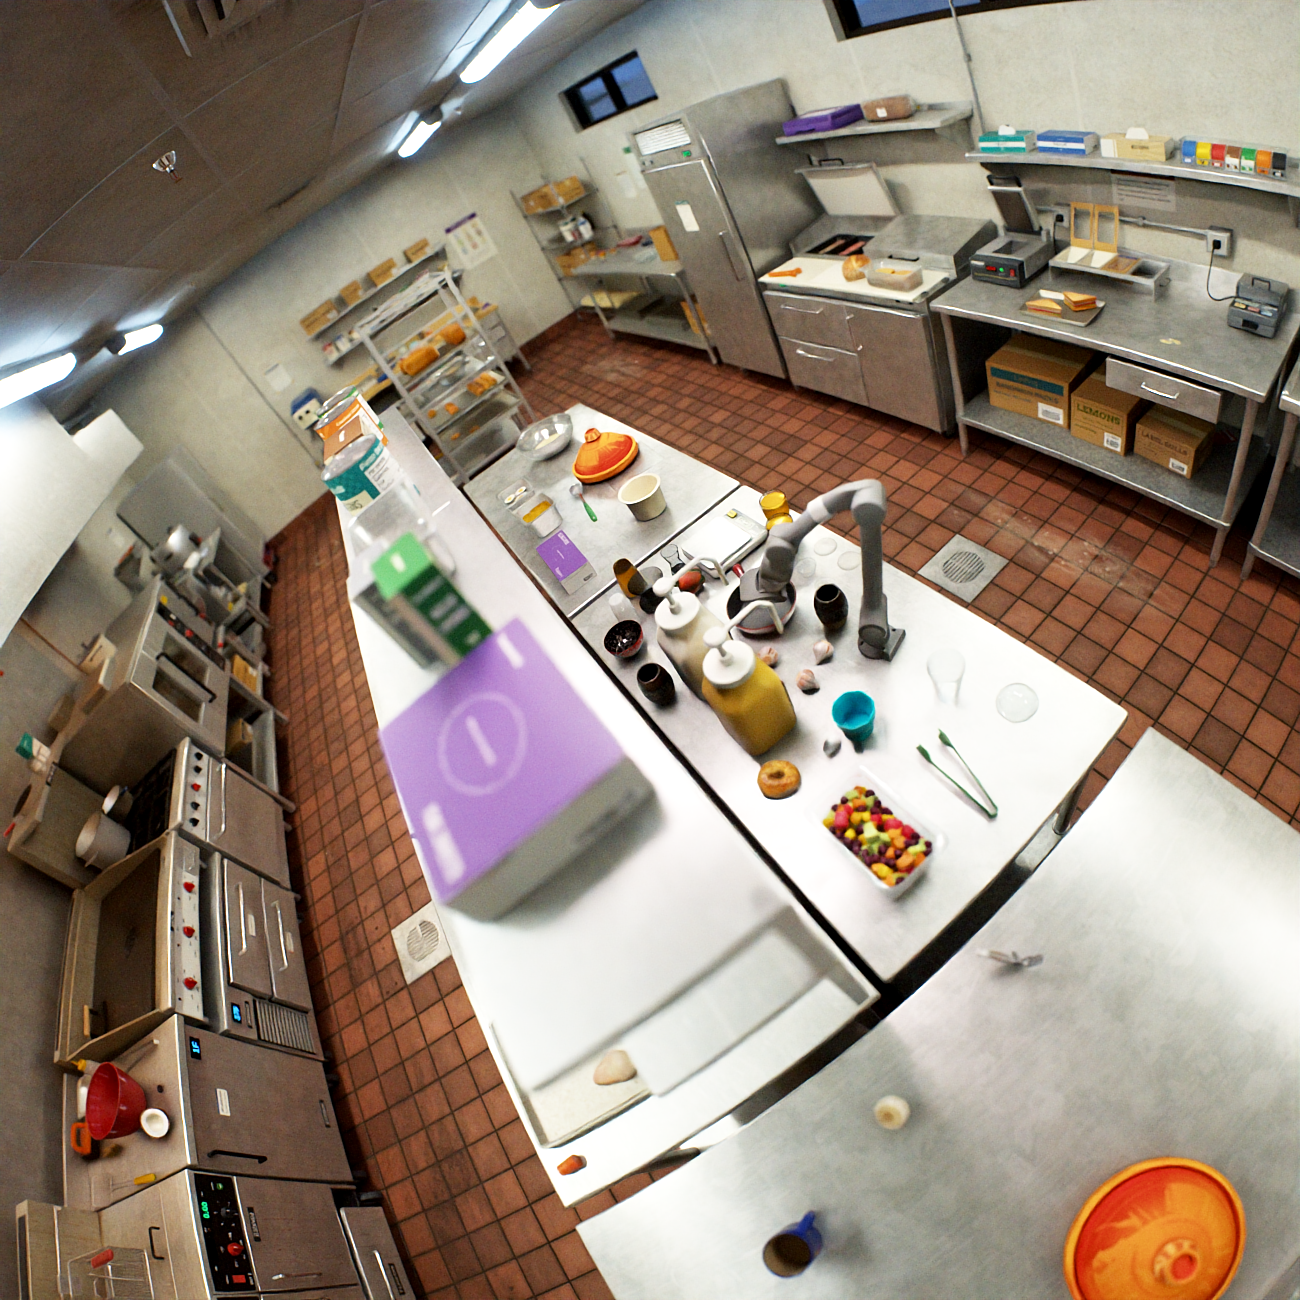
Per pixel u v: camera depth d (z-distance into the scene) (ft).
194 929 6.294
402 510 4.082
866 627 4.504
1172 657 6.112
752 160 10.100
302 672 14.613
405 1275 4.403
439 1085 6.370
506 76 12.219
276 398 19.521
